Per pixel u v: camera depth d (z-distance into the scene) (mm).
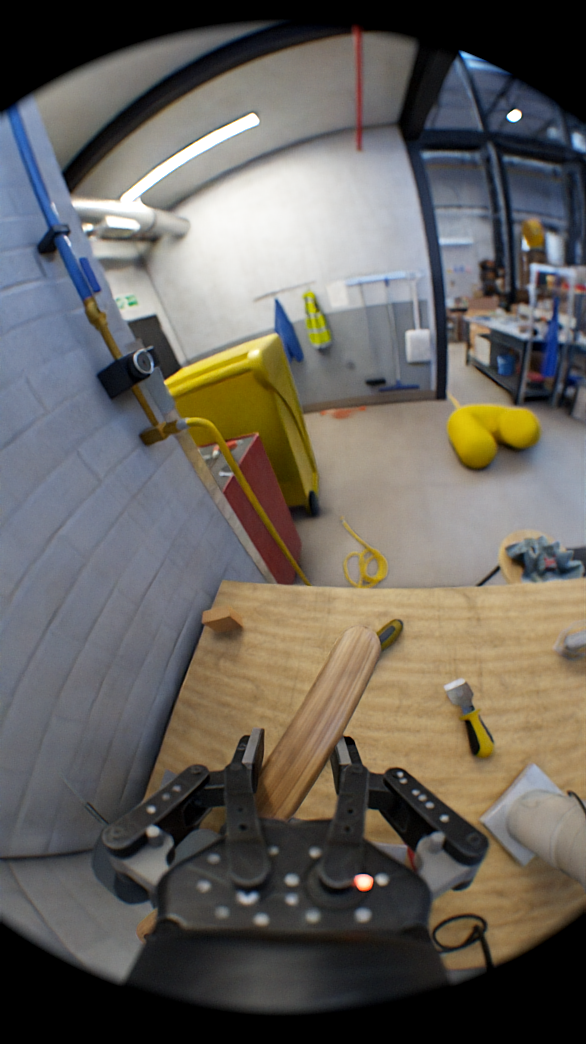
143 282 2197
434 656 390
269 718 397
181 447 601
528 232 3461
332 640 478
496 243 4583
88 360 339
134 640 436
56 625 290
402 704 352
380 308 2236
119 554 428
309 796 280
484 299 3478
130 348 423
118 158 567
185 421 437
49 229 153
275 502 1281
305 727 114
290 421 1602
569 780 133
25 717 199
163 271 2209
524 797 147
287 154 1072
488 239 8676
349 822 51
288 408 1566
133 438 461
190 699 455
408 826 52
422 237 1511
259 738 114
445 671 363
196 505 658
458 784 223
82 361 328
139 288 2166
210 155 923
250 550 932
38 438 275
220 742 379
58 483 314
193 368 1386
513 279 4914
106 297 339
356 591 539
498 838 125
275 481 1290
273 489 1262
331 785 286
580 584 337
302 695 416
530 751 205
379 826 216
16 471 246
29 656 236
